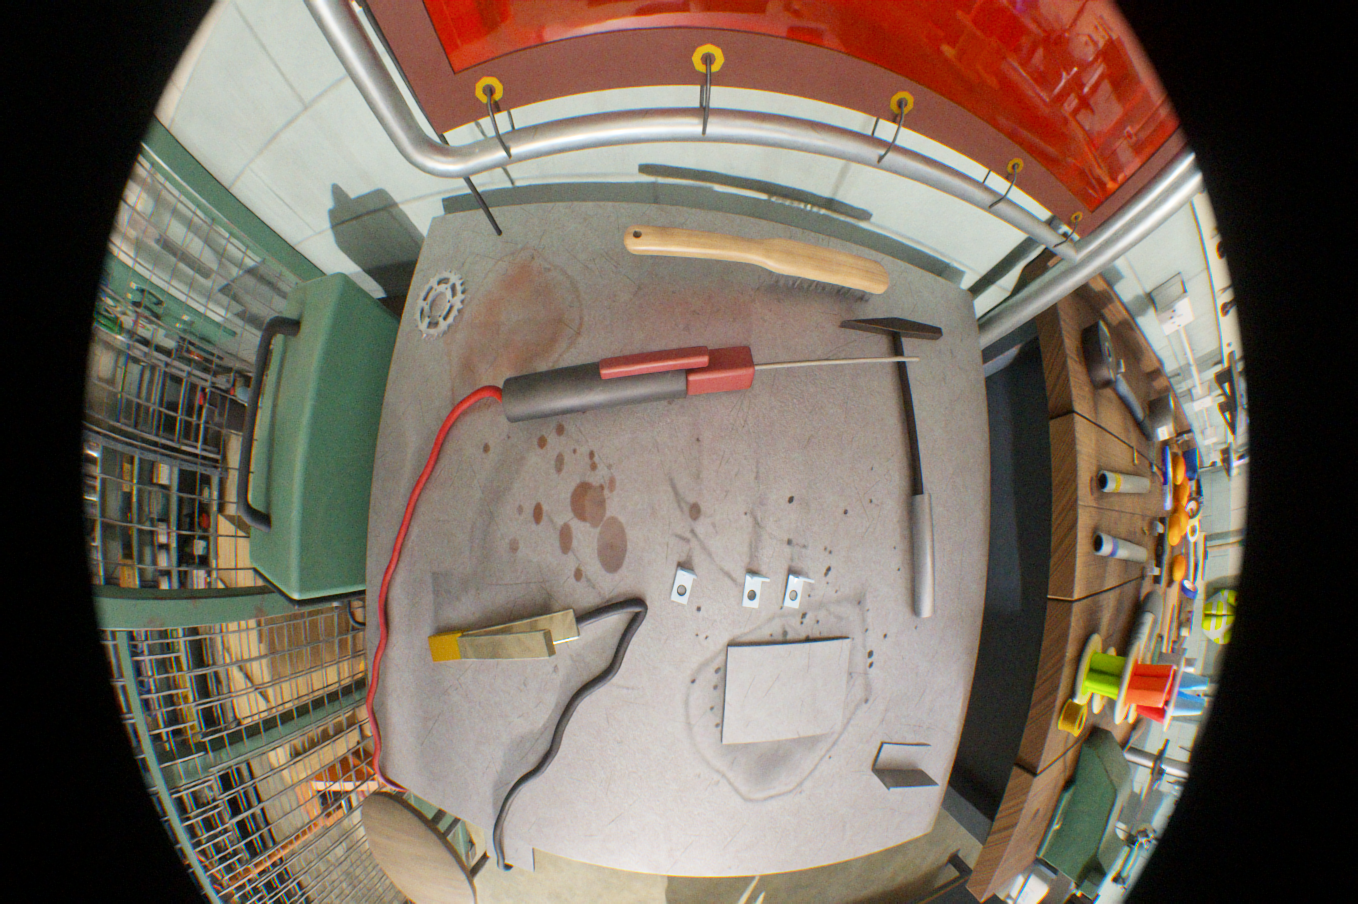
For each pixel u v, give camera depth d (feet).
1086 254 0.477
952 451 1.033
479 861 1.753
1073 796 0.454
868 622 0.974
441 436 1.024
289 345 0.876
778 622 0.981
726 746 0.937
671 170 1.112
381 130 0.791
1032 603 0.982
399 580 0.996
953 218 0.934
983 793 0.914
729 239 0.988
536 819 0.901
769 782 0.917
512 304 1.100
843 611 0.980
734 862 0.877
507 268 1.118
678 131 0.534
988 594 1.299
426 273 1.127
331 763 1.386
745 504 1.021
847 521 1.012
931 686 0.938
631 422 1.050
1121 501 0.668
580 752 0.936
